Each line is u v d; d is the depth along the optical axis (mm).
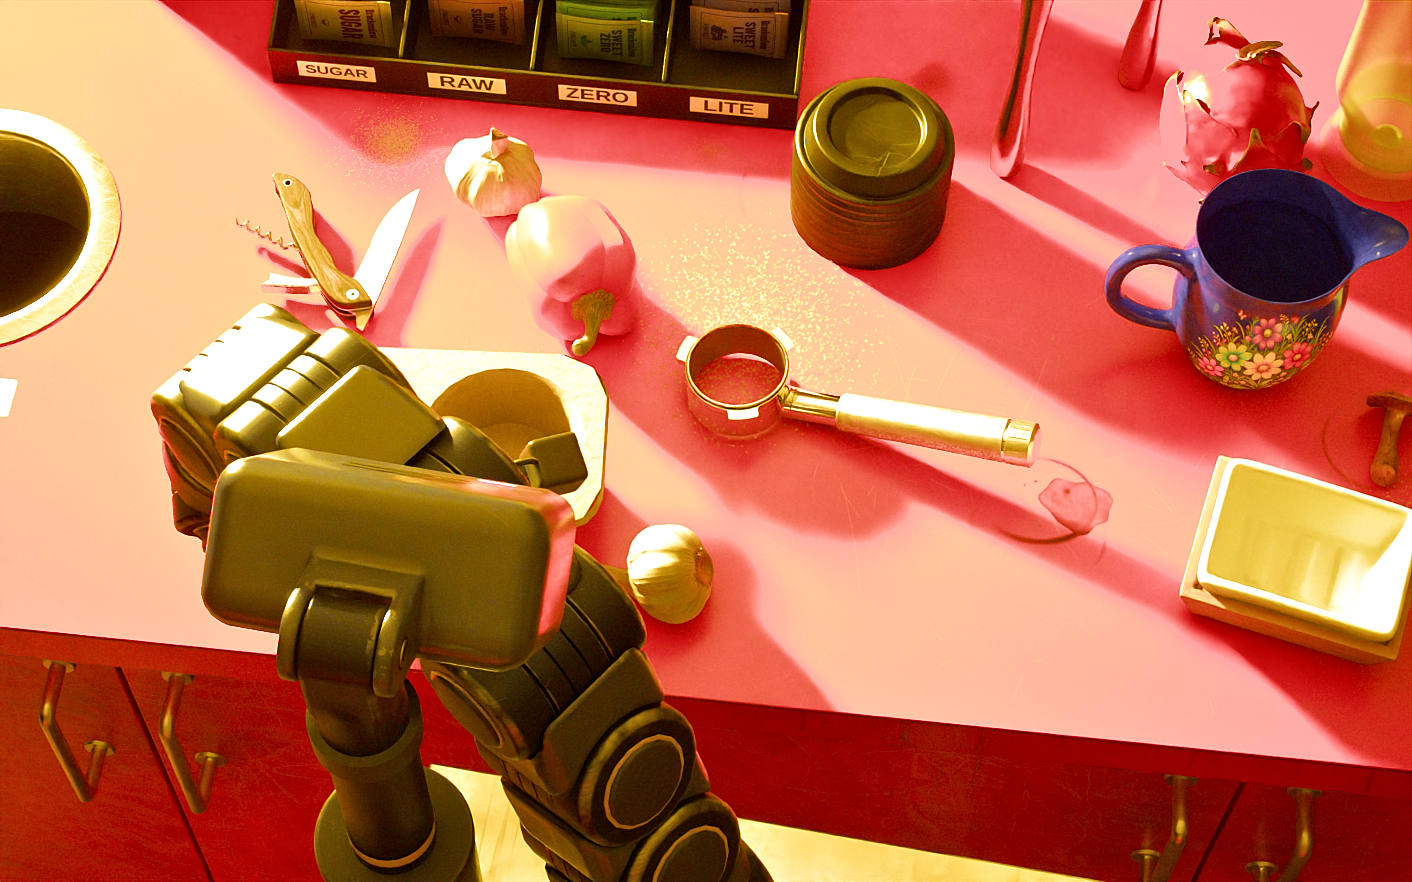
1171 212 1618
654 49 1673
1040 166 1635
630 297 1538
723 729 1533
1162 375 1558
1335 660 1464
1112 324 1576
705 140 1642
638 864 933
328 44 1672
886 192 1535
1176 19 1696
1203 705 1449
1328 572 1466
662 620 1452
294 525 731
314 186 1620
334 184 1621
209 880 1867
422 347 1561
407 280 1586
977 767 1542
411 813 800
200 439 918
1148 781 1533
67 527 1497
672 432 1534
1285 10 1701
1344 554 1469
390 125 1645
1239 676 1458
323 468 740
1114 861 1649
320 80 1653
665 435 1533
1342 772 1442
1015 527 1504
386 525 728
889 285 1588
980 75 1671
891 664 1459
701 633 1467
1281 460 1529
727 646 1464
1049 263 1598
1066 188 1627
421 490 733
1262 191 1500
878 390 1550
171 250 1595
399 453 869
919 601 1479
